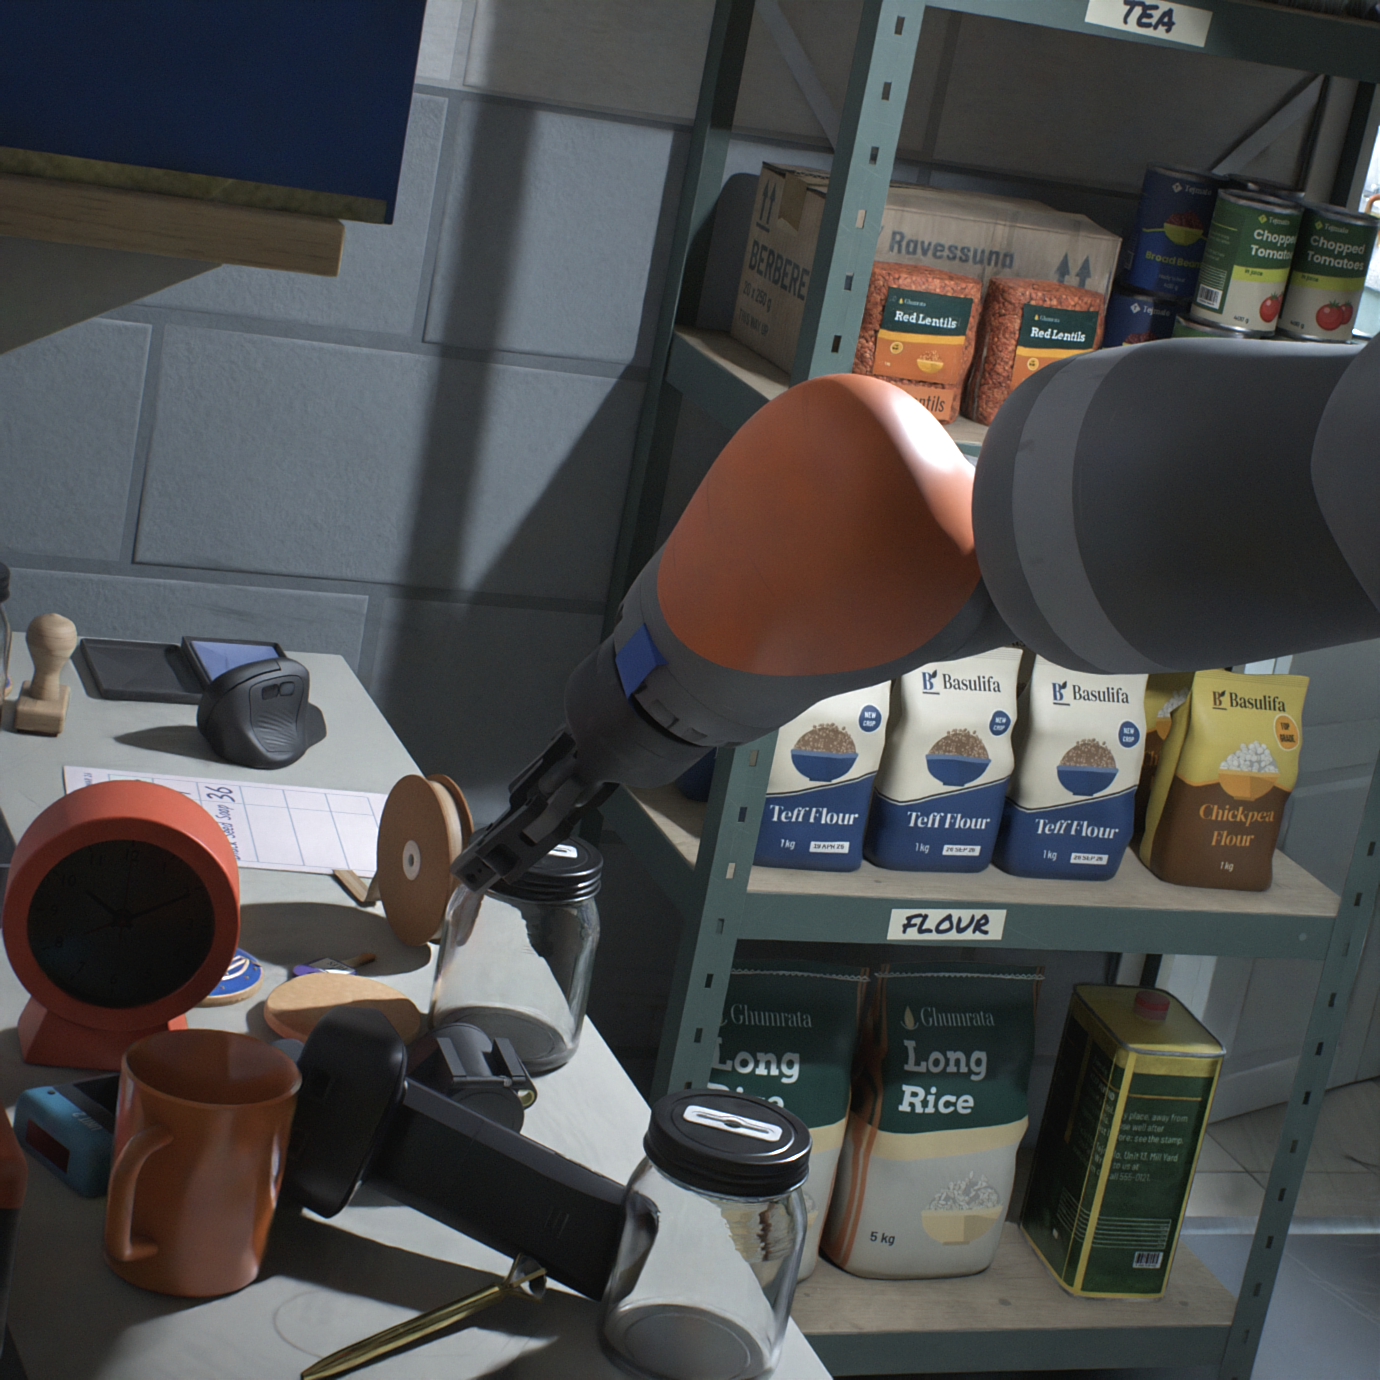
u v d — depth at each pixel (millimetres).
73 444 2526
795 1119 1347
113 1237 1275
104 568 2571
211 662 2130
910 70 2295
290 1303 1335
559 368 2661
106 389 2520
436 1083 1475
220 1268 1321
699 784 2668
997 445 1211
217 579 2611
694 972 2490
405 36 1083
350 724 2103
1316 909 2723
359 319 2580
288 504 2610
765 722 1402
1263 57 2404
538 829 1449
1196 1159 2809
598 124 2599
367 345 2591
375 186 1097
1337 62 2430
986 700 2597
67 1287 1313
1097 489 1163
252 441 2580
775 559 1311
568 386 2669
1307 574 1152
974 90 2717
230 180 1077
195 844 1482
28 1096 1417
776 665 1352
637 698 1413
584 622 2751
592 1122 1569
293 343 2565
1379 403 1010
